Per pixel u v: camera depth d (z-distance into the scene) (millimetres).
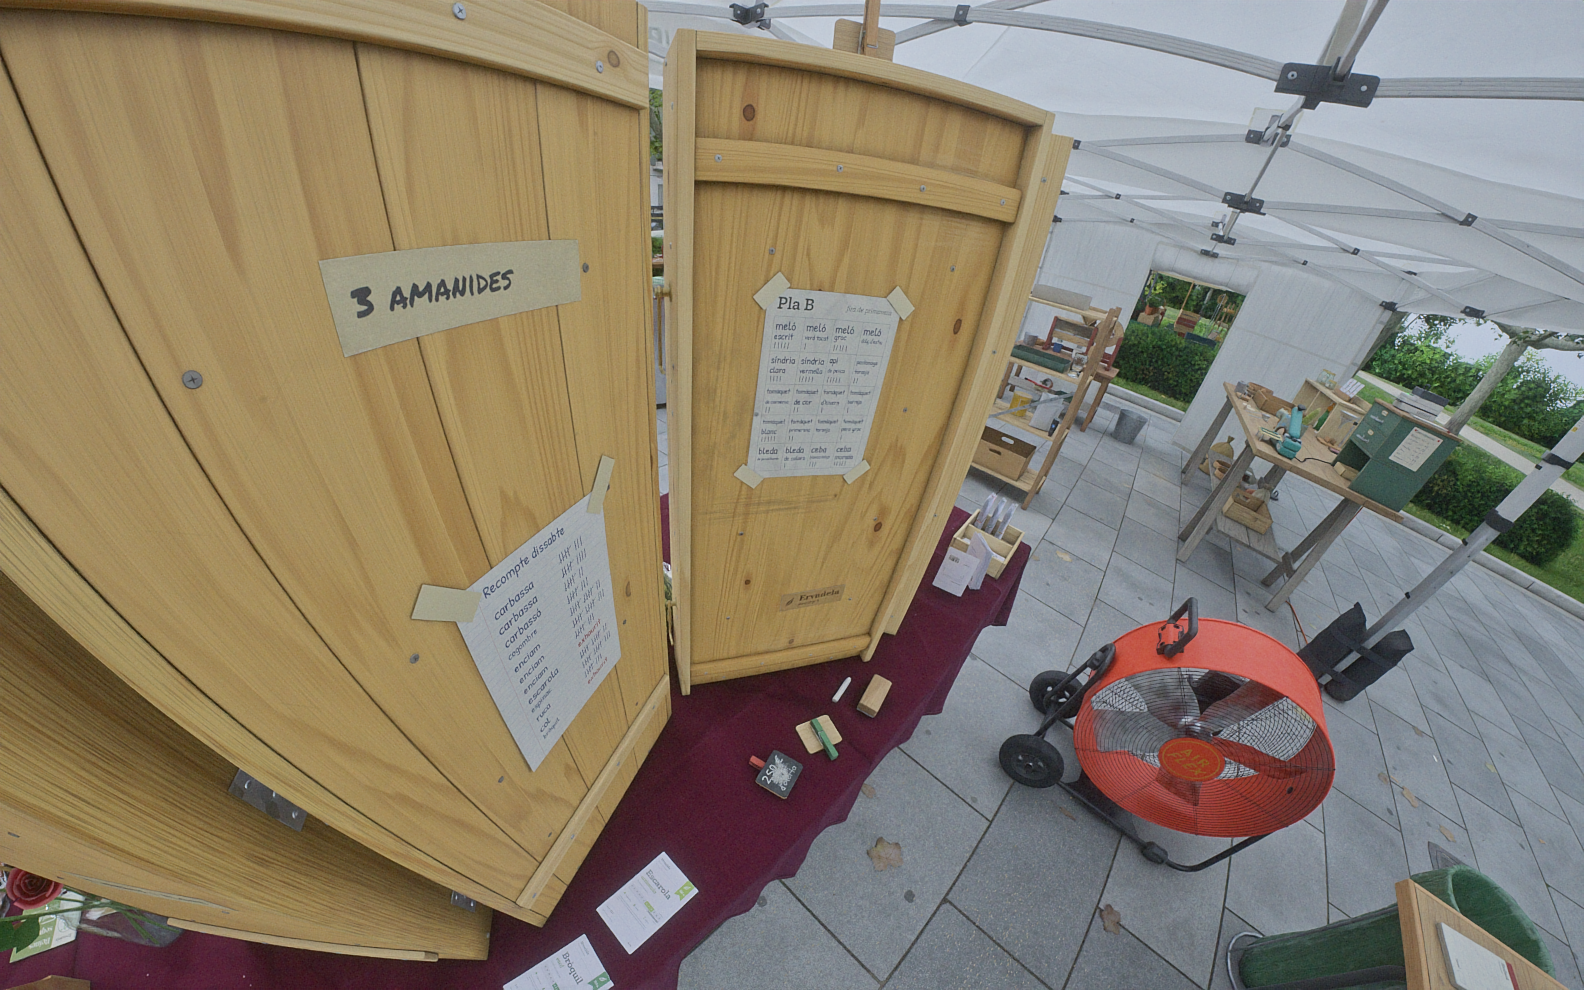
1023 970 841
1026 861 1061
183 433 102
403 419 176
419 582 208
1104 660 1053
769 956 924
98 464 82
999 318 421
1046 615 1854
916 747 1384
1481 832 743
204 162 82
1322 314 2228
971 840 1129
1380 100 616
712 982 877
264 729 144
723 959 919
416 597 208
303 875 210
